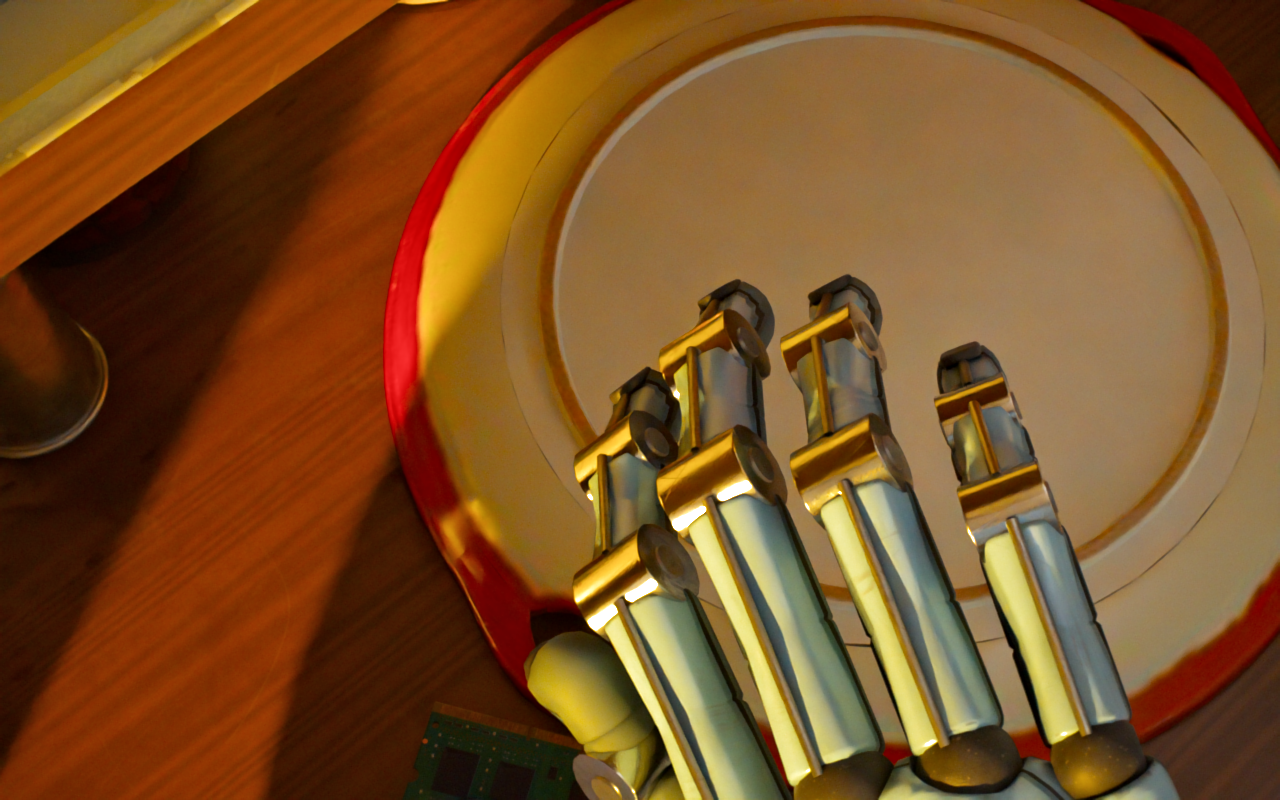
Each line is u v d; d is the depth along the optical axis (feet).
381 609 1.951
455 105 2.196
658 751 1.477
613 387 1.973
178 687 1.915
